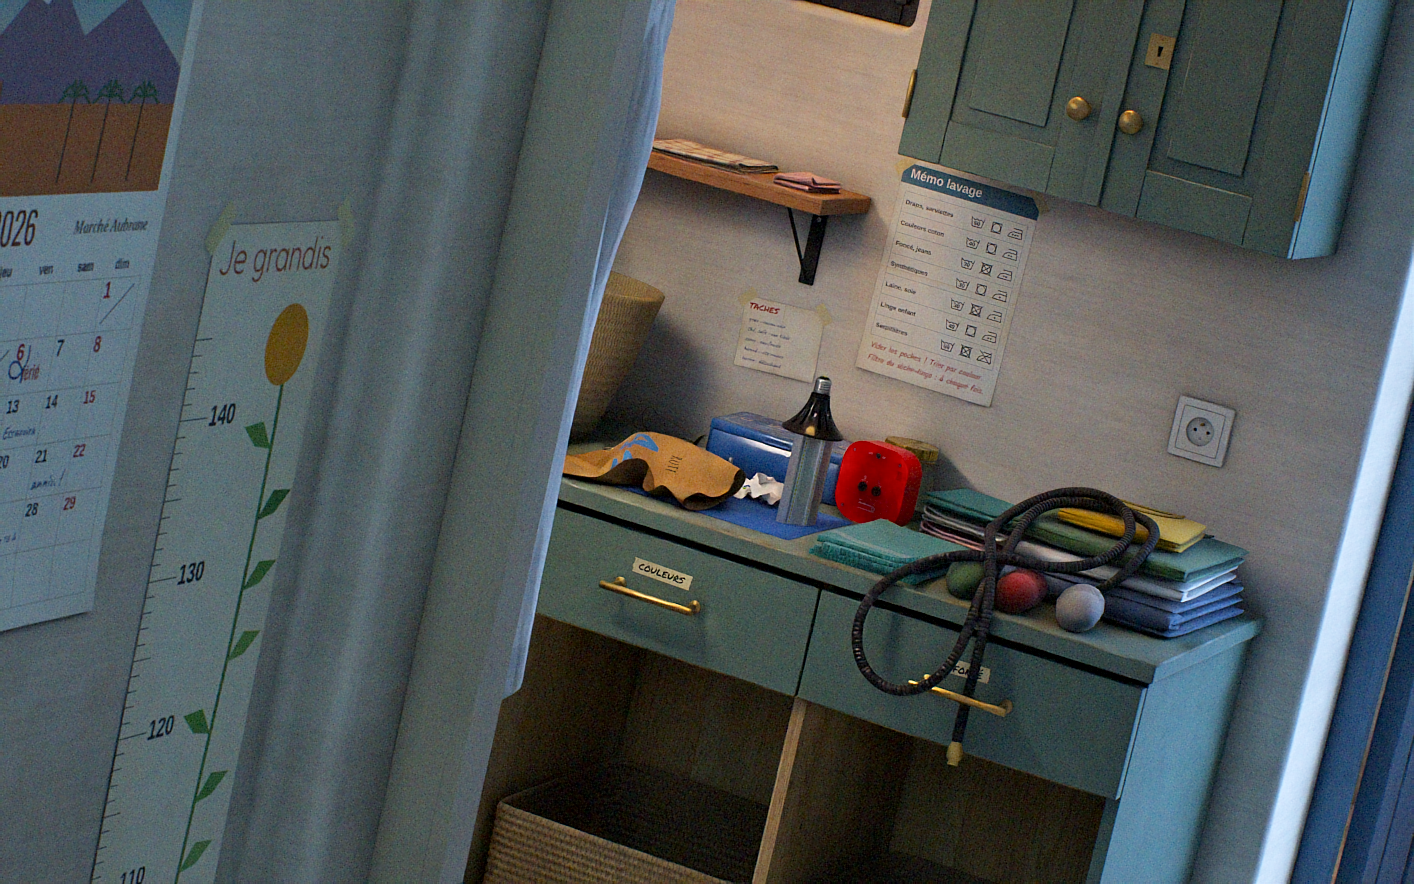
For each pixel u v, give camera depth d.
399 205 2.452
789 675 4.953
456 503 2.541
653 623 5.024
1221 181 4.950
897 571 4.867
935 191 5.376
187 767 2.416
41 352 2.127
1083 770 4.803
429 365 2.468
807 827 5.108
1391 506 5.383
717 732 5.561
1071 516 5.007
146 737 2.357
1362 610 5.411
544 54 2.492
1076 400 5.317
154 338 2.238
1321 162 4.943
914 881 5.394
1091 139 5.008
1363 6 4.930
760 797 5.542
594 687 5.470
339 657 2.494
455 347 2.496
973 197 5.355
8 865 2.245
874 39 5.396
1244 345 5.215
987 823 5.405
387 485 2.473
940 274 5.382
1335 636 5.306
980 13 5.063
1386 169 5.119
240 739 2.474
